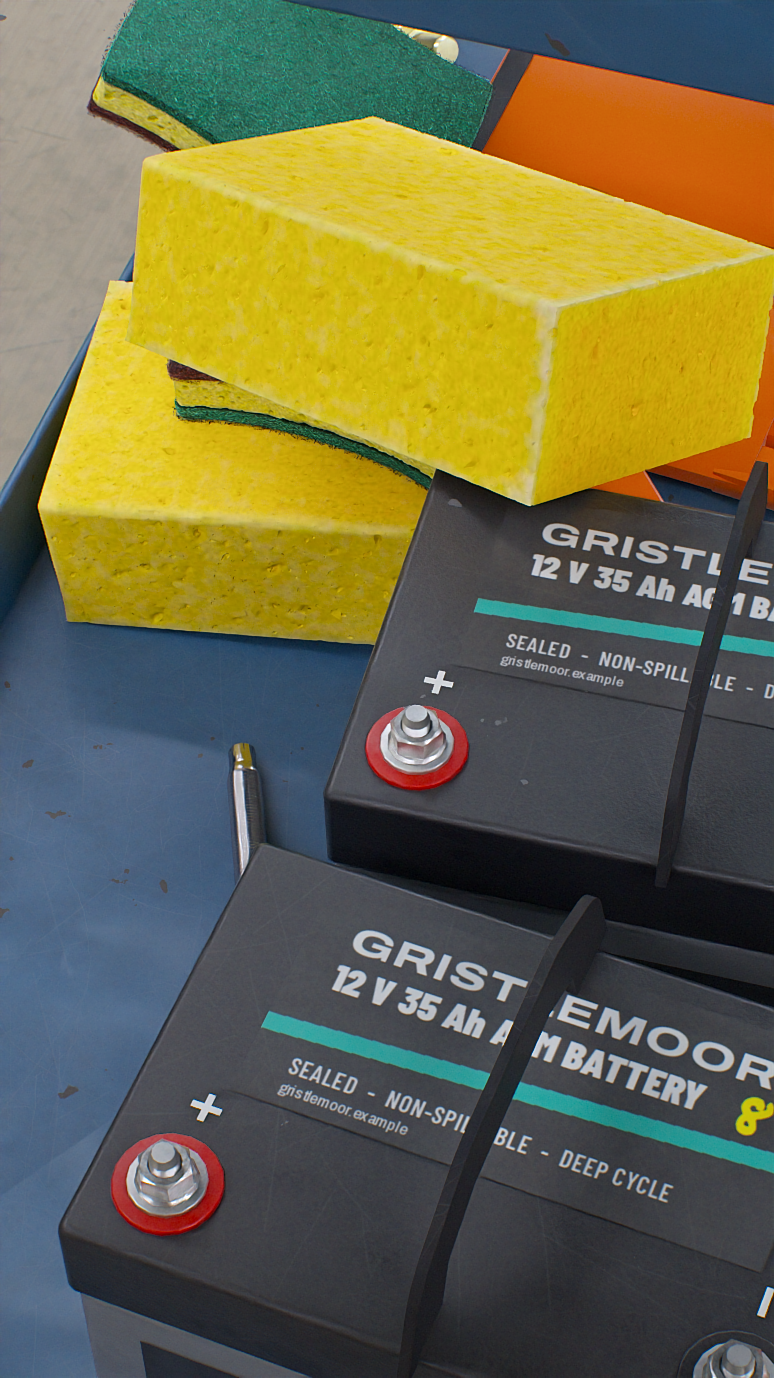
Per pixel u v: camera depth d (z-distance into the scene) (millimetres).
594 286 949
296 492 1104
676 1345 800
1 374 1427
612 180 1273
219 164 1025
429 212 1001
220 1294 814
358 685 1138
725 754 911
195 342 1027
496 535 962
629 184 1270
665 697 923
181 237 1020
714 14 367
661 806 900
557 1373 796
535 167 1279
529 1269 813
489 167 1058
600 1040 854
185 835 1100
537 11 376
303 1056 853
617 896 905
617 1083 846
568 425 951
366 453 1108
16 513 1144
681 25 370
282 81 1232
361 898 883
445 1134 837
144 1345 859
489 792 904
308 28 1250
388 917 879
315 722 1129
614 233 1002
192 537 1109
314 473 1108
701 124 1289
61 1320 990
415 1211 824
